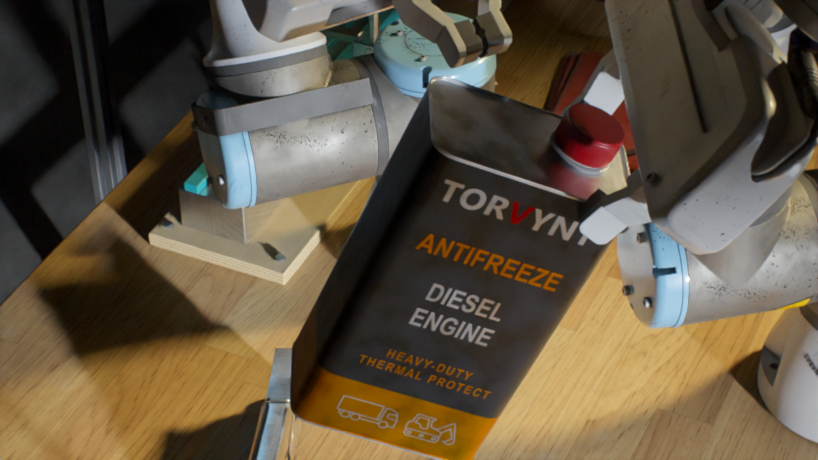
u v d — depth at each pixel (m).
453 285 0.882
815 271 1.156
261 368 1.328
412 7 0.902
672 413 1.286
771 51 0.828
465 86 0.884
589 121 0.869
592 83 0.902
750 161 0.758
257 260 1.409
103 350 1.346
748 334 1.352
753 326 1.359
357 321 0.897
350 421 0.941
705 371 1.320
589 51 1.649
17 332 1.363
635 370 1.322
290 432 1.207
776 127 0.756
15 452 1.262
